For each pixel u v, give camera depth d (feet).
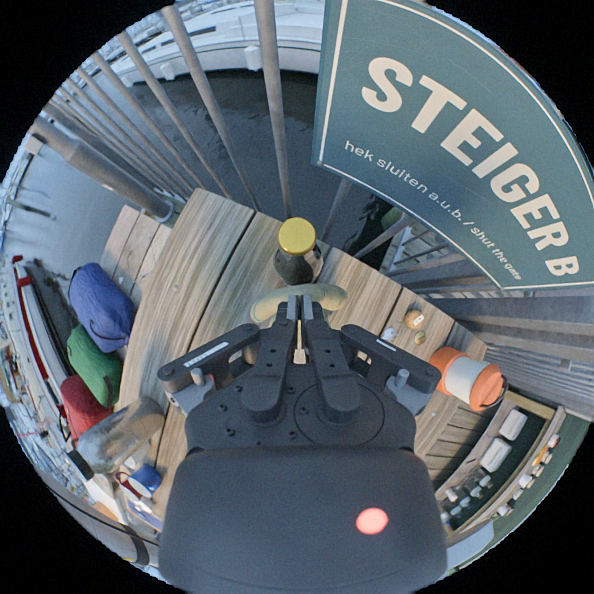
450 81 0.191
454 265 1.522
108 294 1.806
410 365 0.283
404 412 0.212
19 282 4.346
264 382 0.230
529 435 1.952
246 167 7.216
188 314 1.236
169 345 1.231
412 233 3.783
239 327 0.377
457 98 0.228
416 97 0.307
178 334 1.233
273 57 0.342
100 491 1.616
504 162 0.291
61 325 7.045
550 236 0.312
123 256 2.221
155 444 1.214
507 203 0.404
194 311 1.236
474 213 0.574
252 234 1.245
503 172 0.323
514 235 0.485
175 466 1.211
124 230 2.227
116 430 0.720
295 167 7.222
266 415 0.199
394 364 0.292
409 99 0.326
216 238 1.244
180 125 0.885
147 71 0.347
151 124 0.902
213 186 7.198
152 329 1.232
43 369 4.434
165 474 1.207
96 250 7.136
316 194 7.206
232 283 1.240
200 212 1.247
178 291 1.238
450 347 1.205
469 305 1.494
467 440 3.656
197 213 1.246
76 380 1.792
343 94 0.416
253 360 0.377
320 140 0.688
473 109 0.224
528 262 0.514
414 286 2.327
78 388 1.688
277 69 0.404
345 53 0.256
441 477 3.633
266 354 0.288
